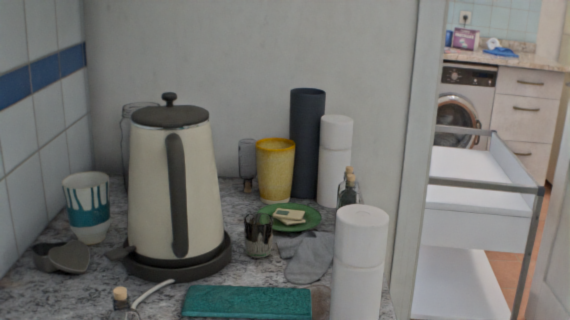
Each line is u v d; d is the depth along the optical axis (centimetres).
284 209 105.1
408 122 121.3
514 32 405.7
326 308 79.6
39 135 91.4
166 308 76.6
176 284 82.4
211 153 82.3
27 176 87.6
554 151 419.7
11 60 79.1
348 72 116.9
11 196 82.2
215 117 119.1
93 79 113.7
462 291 242.6
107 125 118.0
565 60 399.7
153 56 112.8
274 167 107.1
